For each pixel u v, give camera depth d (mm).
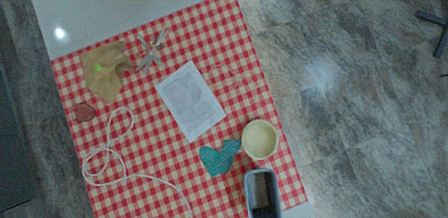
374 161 2030
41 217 1909
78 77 1076
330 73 2085
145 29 1090
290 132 2050
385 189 2014
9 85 2088
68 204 2015
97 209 1035
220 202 1035
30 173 1999
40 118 2067
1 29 2124
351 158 2033
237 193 1037
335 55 2096
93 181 1043
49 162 2040
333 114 2059
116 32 1091
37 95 2081
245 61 1078
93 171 1046
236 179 1042
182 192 1039
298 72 2086
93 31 1092
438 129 2047
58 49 1086
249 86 1070
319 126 2053
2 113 1869
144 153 1051
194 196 1037
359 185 2020
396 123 2052
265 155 990
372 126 2051
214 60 1079
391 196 2010
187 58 1080
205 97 1067
